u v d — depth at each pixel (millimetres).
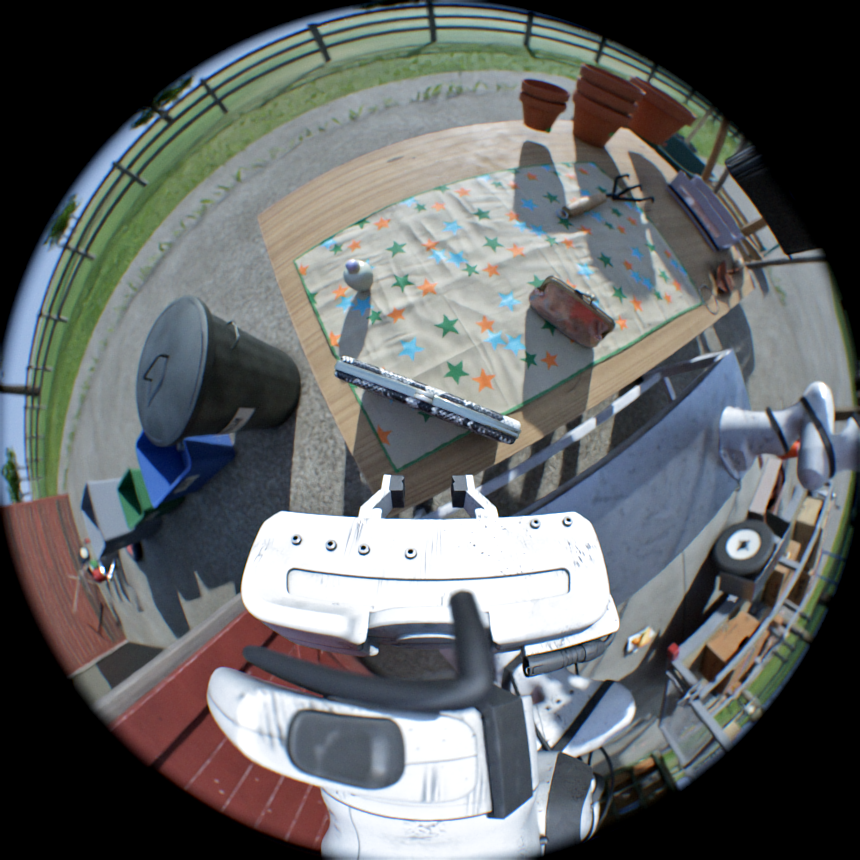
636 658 1046
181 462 1200
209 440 1022
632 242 316
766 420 279
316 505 1161
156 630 1420
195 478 1017
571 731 142
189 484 1024
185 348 520
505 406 345
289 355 1154
